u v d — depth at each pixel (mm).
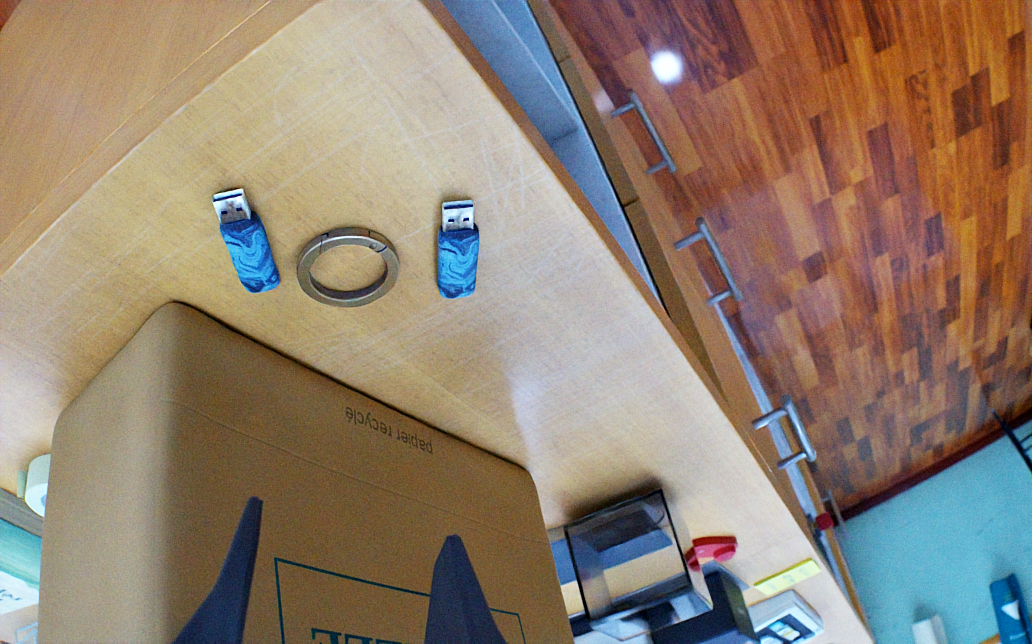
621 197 708
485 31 655
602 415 446
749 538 696
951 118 1609
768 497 620
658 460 510
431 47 241
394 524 341
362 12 225
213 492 263
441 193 291
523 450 459
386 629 296
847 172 1692
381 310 336
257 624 246
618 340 390
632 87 1397
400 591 317
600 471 503
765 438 801
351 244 294
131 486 252
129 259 280
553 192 303
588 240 329
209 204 269
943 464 3495
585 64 1099
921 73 1483
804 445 758
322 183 275
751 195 1691
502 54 678
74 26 461
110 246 272
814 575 898
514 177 293
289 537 284
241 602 130
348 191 281
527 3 962
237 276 301
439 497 382
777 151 1597
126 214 262
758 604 932
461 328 357
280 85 239
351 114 255
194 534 244
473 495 410
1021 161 1786
